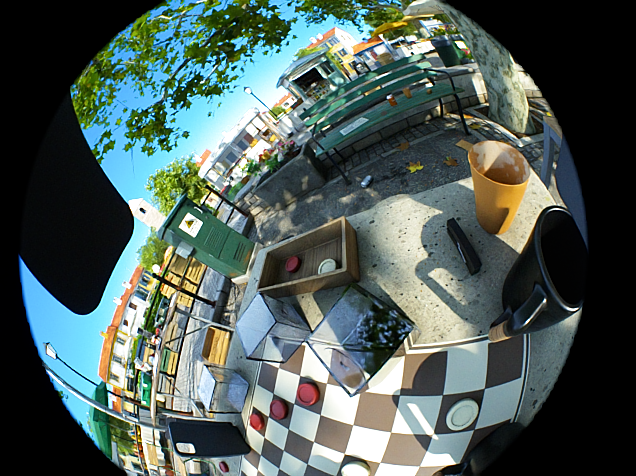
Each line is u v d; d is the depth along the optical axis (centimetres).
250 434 19.0
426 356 13.1
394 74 90.2
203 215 166.0
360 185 153.1
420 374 12.4
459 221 17.0
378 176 142.0
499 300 9.6
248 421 21.2
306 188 201.9
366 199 138.5
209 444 13.2
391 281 20.8
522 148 36.5
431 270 17.6
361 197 144.0
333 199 170.9
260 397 23.3
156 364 91.0
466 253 13.3
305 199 211.4
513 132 42.0
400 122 142.3
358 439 11.3
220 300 219.0
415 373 12.8
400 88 108.7
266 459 13.9
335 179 188.9
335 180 187.8
